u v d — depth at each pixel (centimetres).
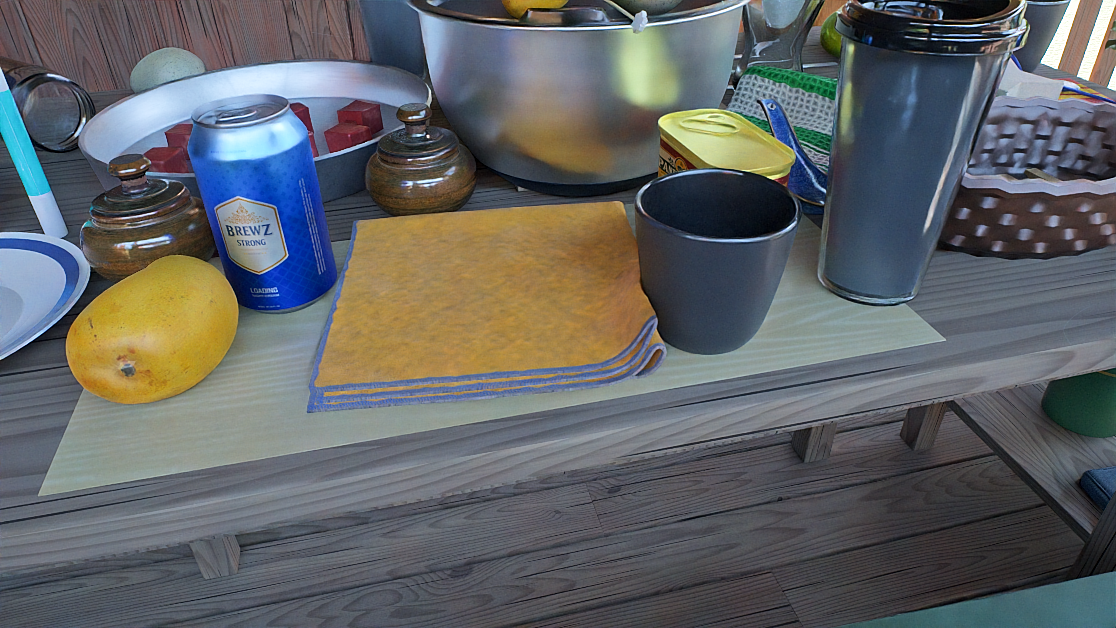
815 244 52.3
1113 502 73.7
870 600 112.9
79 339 36.1
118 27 171.3
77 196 62.7
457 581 117.8
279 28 179.2
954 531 123.0
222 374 42.0
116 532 34.1
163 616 113.7
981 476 132.7
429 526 127.0
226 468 36.1
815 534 123.4
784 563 119.2
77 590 117.8
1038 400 125.0
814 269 49.6
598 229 53.4
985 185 45.6
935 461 136.0
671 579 117.1
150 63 77.5
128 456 36.7
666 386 40.1
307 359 42.9
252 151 40.4
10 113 51.0
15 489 35.2
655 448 39.1
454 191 54.9
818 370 41.1
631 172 55.7
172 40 175.4
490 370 40.5
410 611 113.6
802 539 122.6
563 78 48.9
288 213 42.9
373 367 41.0
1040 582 114.4
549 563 120.2
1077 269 49.0
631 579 117.3
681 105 52.2
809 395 39.6
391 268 49.7
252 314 46.9
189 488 35.1
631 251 49.8
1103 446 115.7
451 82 53.6
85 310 37.3
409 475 36.2
